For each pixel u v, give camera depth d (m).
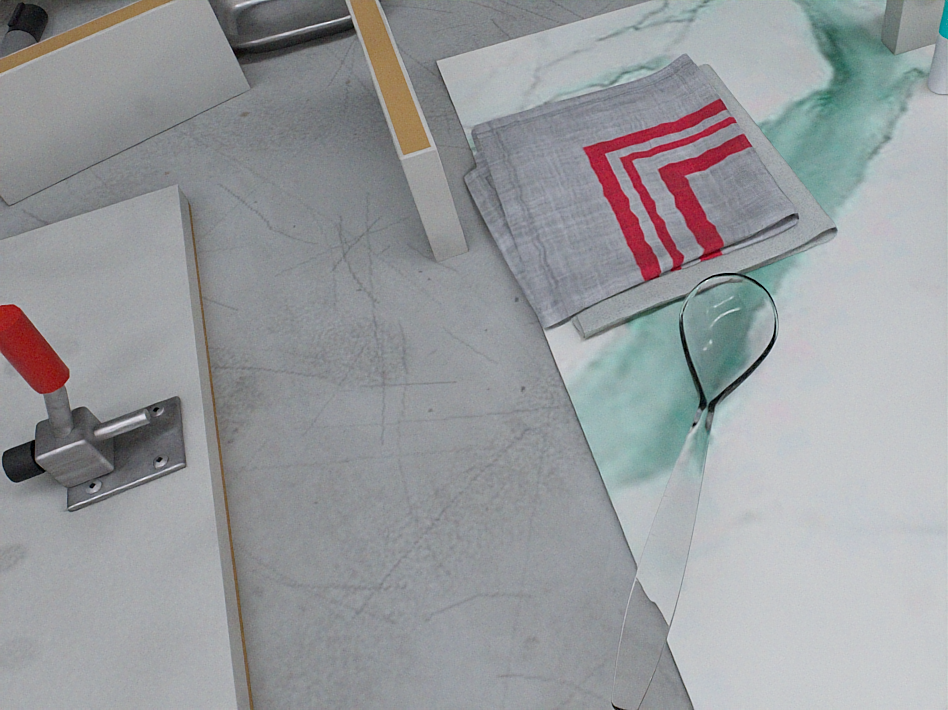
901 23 0.497
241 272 0.431
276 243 0.443
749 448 0.352
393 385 0.383
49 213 0.466
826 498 0.337
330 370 0.390
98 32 0.456
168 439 0.350
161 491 0.338
